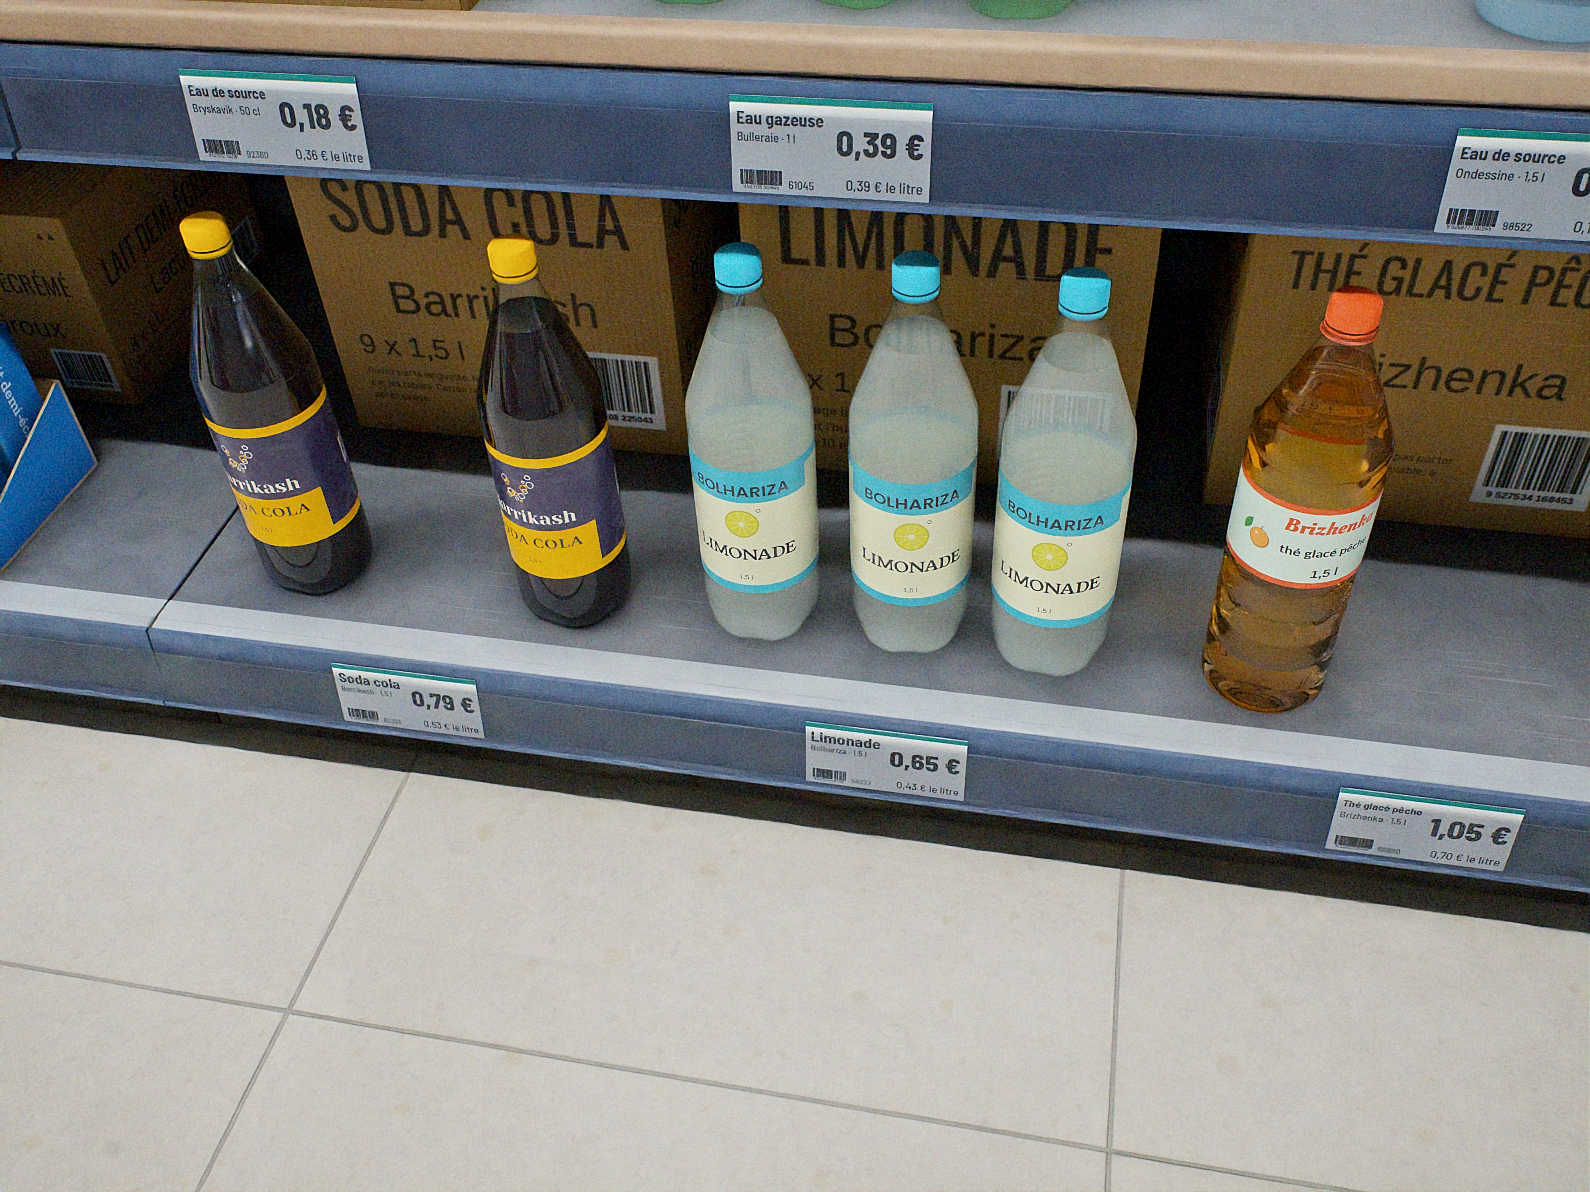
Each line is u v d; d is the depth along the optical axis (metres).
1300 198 0.823
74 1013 1.088
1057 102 0.820
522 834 1.192
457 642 1.144
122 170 1.340
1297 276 1.068
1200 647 1.104
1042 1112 0.997
